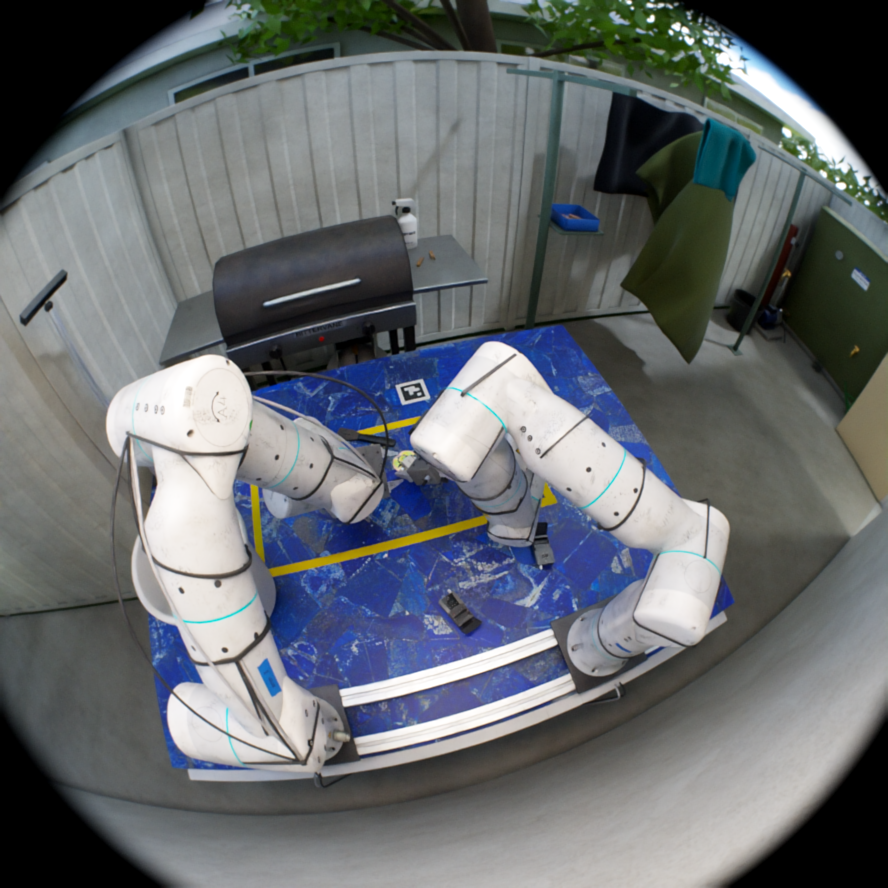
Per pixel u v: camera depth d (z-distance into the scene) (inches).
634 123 55.17
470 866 16.96
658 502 19.96
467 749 50.83
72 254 29.33
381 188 65.31
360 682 32.24
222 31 54.40
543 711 30.66
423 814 35.40
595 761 36.20
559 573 38.19
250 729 14.14
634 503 19.88
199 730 13.98
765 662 34.58
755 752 15.05
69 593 53.38
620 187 68.07
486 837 22.57
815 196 77.96
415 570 38.56
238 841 25.26
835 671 16.29
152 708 49.45
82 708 45.07
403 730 28.50
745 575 64.63
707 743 22.64
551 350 56.43
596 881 10.12
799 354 108.73
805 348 109.50
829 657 19.63
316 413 49.72
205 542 12.84
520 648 32.91
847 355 89.42
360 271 51.88
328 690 30.09
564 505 42.46
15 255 17.82
